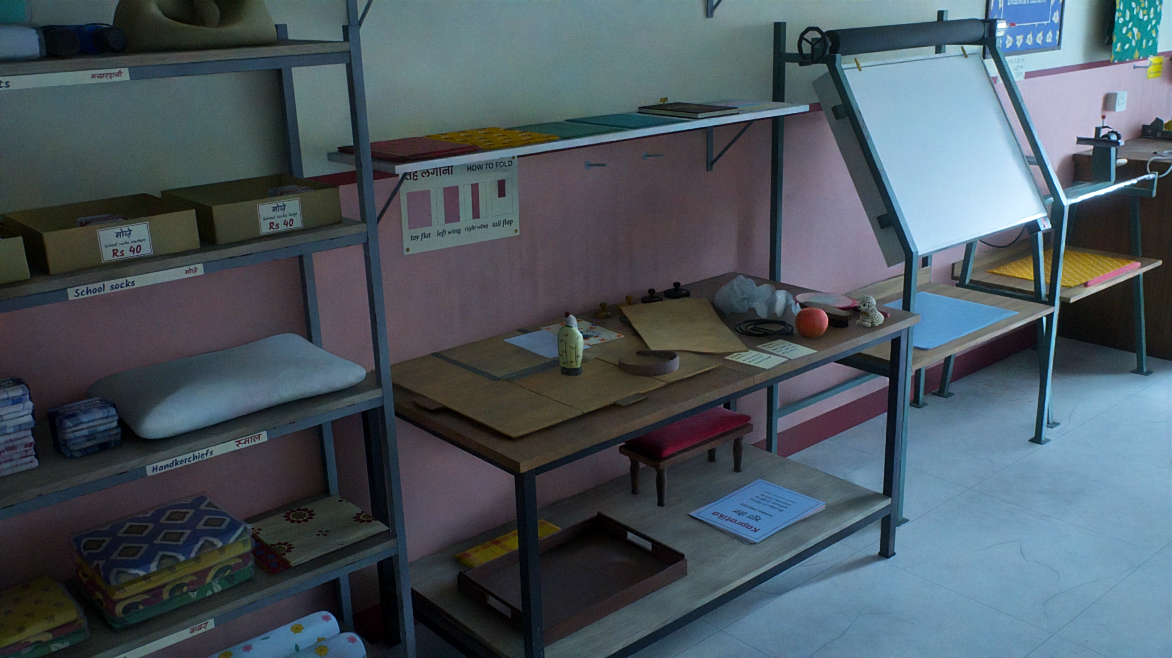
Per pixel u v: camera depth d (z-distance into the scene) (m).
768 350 2.793
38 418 2.239
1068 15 4.631
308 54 2.097
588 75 2.995
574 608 2.675
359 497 2.794
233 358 2.291
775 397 3.756
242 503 2.581
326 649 2.531
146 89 2.243
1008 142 3.753
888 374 3.360
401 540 2.481
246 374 2.217
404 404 2.512
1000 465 3.848
